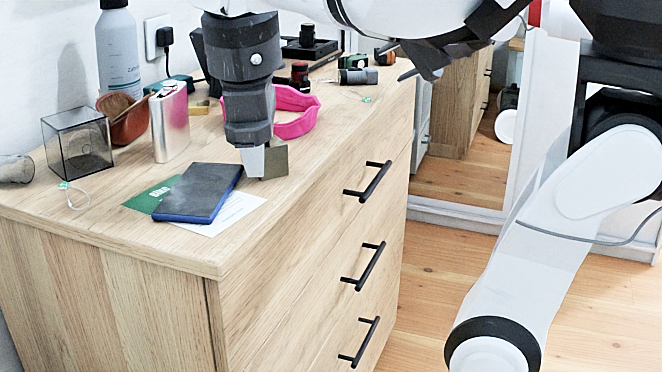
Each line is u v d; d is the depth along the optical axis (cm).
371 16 41.1
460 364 76.3
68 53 89.5
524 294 73.0
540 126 207.9
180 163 78.9
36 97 84.6
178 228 62.9
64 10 86.0
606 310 184.6
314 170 78.0
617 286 197.3
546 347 168.8
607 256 216.3
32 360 84.0
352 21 43.7
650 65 54.4
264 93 64.9
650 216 62.9
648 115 57.2
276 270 74.4
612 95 61.6
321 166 80.3
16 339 83.2
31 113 84.2
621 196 58.7
